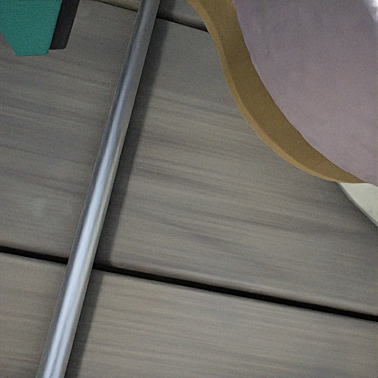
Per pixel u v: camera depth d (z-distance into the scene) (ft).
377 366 0.725
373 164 0.172
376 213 0.802
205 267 0.725
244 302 0.715
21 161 0.723
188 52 0.896
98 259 0.694
